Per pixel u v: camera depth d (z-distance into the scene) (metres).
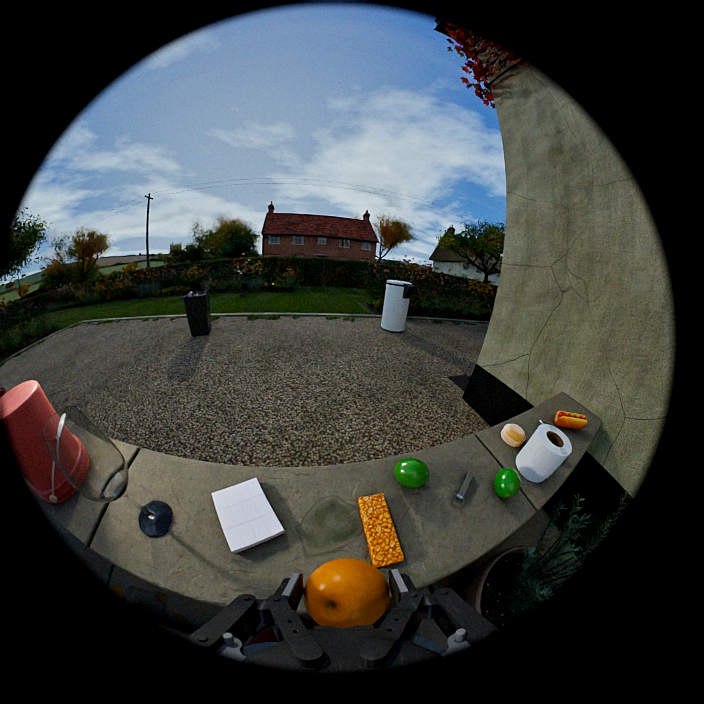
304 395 1.204
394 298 2.381
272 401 1.117
